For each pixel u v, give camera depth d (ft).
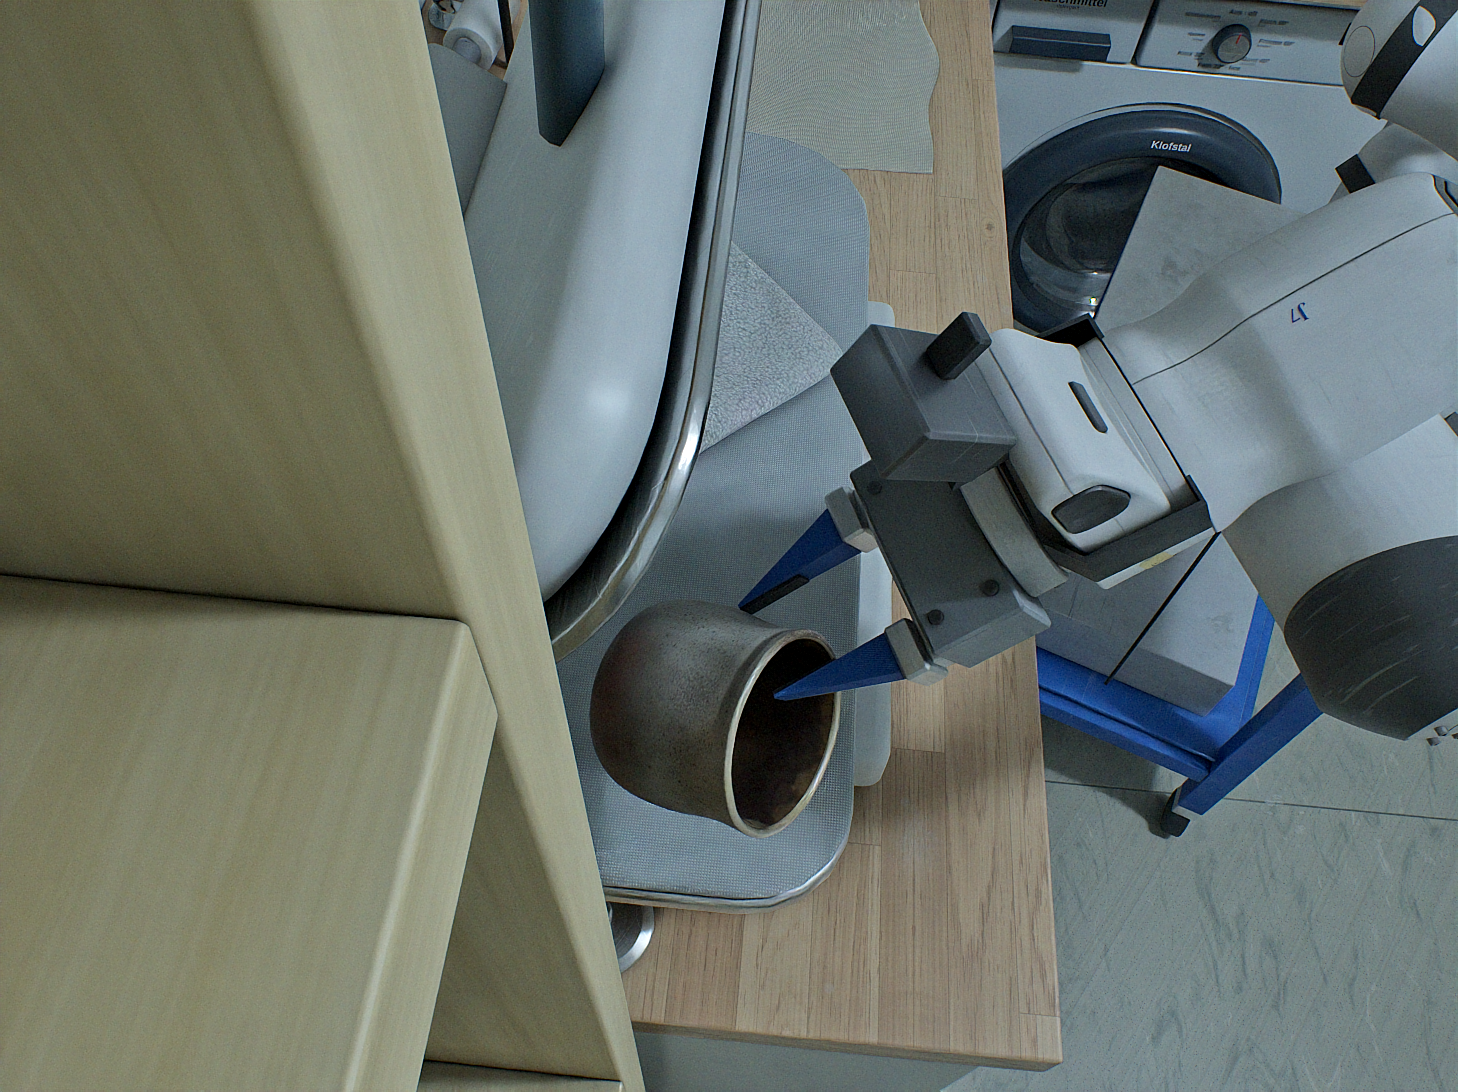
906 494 1.460
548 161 1.377
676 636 1.472
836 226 2.750
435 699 0.341
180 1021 0.288
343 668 0.346
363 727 0.335
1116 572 1.351
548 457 1.009
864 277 2.657
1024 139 5.290
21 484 0.315
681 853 1.883
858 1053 2.206
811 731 1.613
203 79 0.196
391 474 0.294
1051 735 5.708
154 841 0.314
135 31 0.188
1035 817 2.369
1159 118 5.034
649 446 1.089
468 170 1.926
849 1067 2.369
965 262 3.293
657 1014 2.127
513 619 0.423
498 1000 0.941
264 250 0.229
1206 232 4.033
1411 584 1.299
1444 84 2.682
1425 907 5.287
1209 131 5.040
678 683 1.430
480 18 3.603
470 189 1.909
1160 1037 4.928
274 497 0.309
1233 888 5.307
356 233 0.229
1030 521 1.328
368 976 0.297
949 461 1.075
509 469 0.391
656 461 1.057
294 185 0.214
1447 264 1.156
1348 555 1.359
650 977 2.164
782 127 3.601
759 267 2.563
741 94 1.313
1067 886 5.285
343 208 0.222
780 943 2.208
